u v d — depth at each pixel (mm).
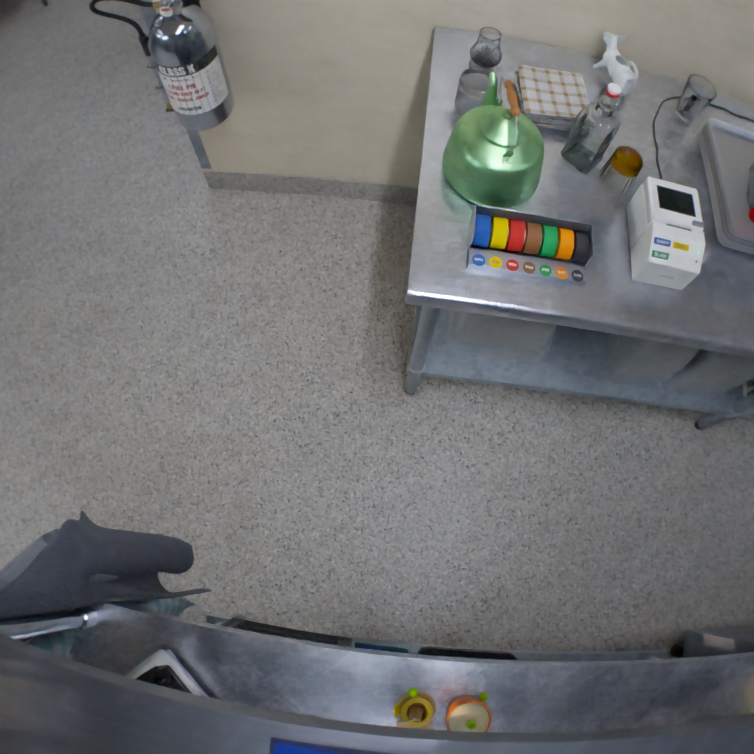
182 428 1908
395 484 1873
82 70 2360
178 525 1824
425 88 1533
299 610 1763
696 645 1473
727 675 891
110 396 1932
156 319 2008
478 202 1094
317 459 1890
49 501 1829
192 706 508
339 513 1846
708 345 1068
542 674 904
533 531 1837
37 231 2109
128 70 2346
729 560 1804
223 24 1334
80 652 894
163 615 939
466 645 1739
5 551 1773
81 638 902
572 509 1856
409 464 1890
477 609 1770
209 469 1875
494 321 1733
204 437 1902
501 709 887
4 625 630
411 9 1249
